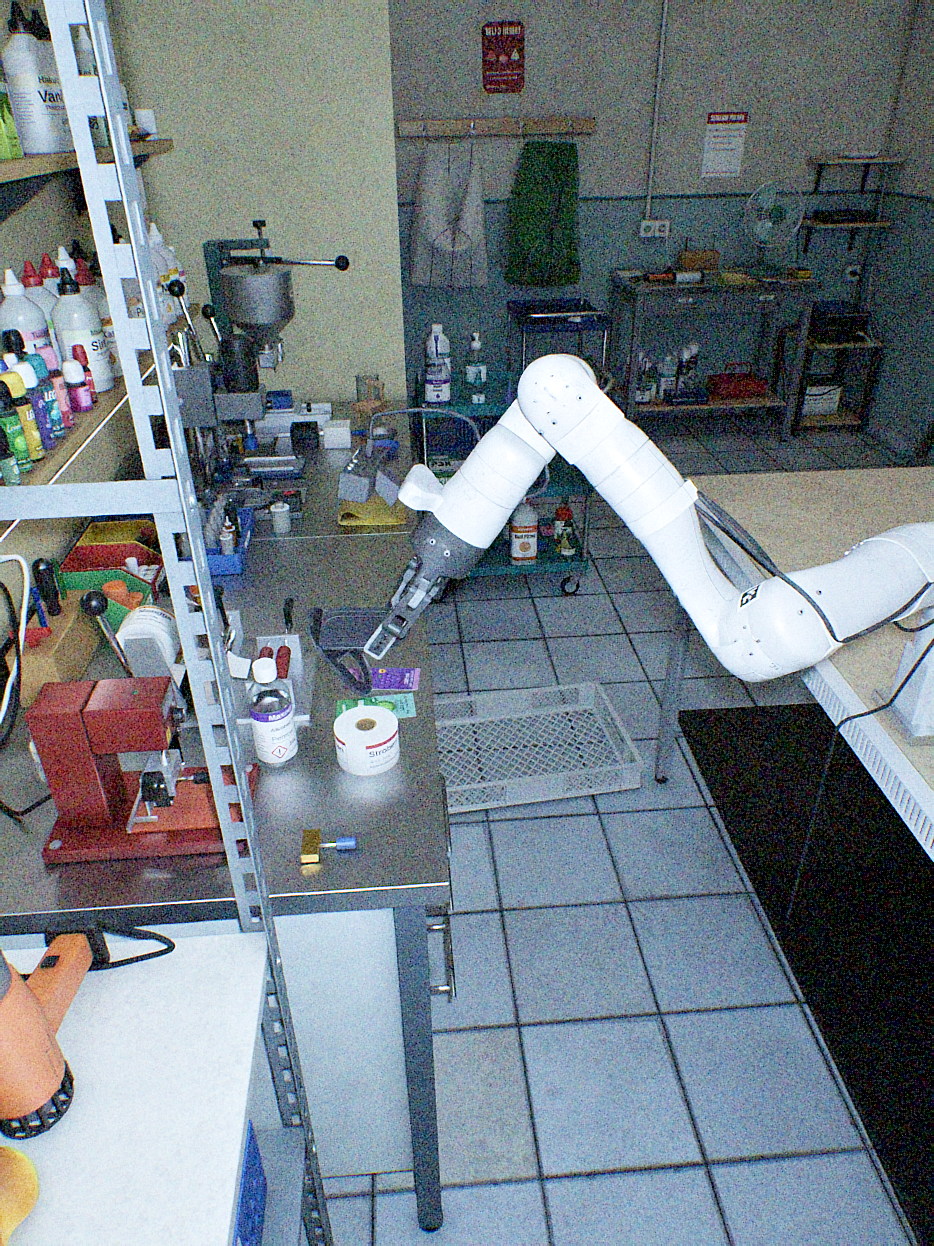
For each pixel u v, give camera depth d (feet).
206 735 2.714
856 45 14.220
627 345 16.434
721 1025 5.881
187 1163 2.479
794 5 13.875
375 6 7.362
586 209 15.173
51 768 3.434
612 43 13.952
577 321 14.138
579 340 16.074
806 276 14.645
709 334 16.445
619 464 2.668
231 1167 2.468
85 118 1.859
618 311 15.909
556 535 11.366
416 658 4.786
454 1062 5.688
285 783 3.918
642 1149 5.194
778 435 16.171
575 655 9.855
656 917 6.669
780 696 9.106
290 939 3.673
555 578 11.462
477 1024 5.921
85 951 2.927
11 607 3.953
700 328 16.375
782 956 6.345
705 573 2.823
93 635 4.884
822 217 15.099
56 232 5.732
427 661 4.758
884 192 15.177
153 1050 2.780
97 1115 2.603
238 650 4.701
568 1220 4.871
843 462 14.912
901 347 14.919
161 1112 2.607
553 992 6.123
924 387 14.330
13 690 4.592
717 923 6.610
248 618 5.197
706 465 14.910
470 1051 5.753
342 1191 5.024
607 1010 5.994
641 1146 5.209
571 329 14.045
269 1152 3.734
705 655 9.805
